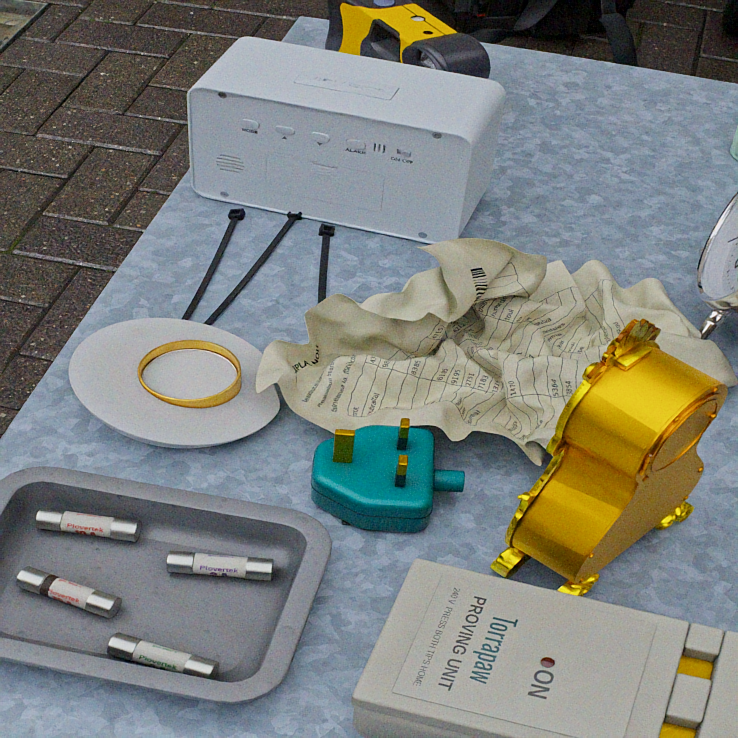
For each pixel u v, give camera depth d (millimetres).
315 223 690
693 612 522
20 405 1630
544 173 729
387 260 670
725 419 598
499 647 461
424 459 546
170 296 646
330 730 480
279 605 509
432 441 555
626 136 758
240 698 465
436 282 586
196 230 683
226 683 469
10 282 1792
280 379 566
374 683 449
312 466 552
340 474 539
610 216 703
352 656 503
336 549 539
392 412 572
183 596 516
